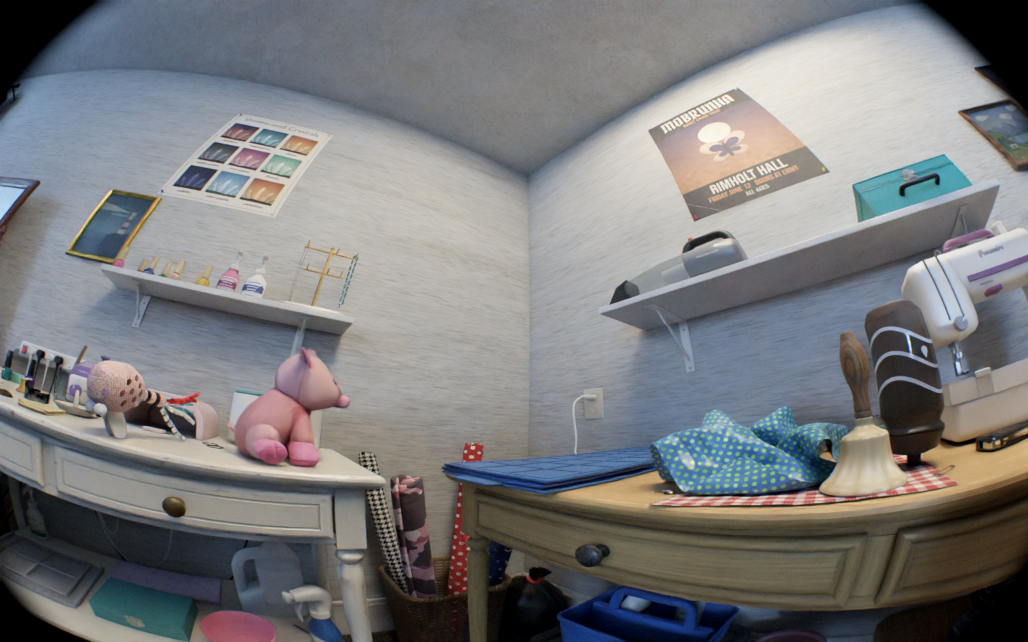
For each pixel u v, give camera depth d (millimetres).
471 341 1160
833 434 244
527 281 1426
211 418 488
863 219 395
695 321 796
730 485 233
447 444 984
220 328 679
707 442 301
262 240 800
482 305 1237
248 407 393
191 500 237
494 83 1061
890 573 65
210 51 491
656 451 350
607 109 1184
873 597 63
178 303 611
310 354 481
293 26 544
